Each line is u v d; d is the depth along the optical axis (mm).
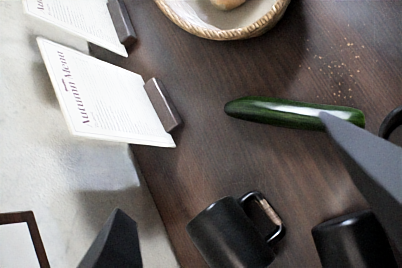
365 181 72
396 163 63
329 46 477
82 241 443
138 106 538
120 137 448
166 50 607
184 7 566
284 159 492
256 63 526
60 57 440
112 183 557
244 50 537
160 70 609
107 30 612
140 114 528
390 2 443
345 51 466
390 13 442
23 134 458
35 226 382
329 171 462
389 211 66
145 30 634
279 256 482
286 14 510
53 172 467
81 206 475
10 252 339
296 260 470
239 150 526
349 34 465
